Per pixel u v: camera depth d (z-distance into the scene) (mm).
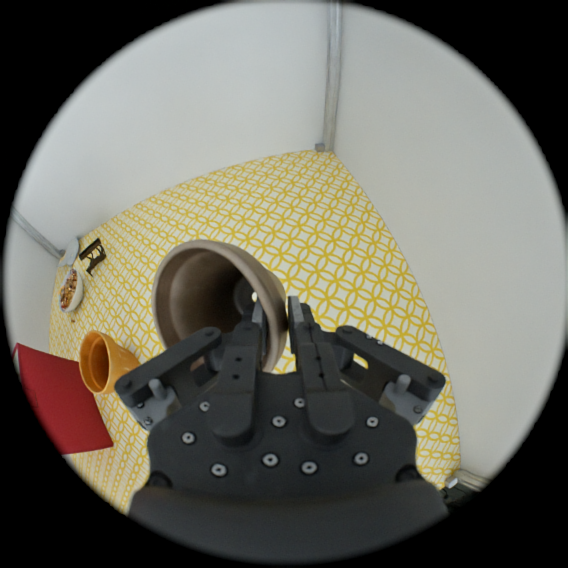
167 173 569
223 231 527
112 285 483
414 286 445
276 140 598
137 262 508
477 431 216
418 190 344
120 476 237
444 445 276
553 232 75
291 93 440
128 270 499
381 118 341
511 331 176
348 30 198
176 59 229
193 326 180
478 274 247
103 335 297
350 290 449
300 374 73
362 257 480
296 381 68
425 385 57
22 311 266
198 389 82
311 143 639
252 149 607
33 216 308
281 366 393
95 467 222
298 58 324
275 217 536
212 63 284
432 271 379
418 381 60
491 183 165
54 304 467
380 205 509
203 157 572
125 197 564
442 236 320
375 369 77
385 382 73
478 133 142
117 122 310
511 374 163
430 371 63
